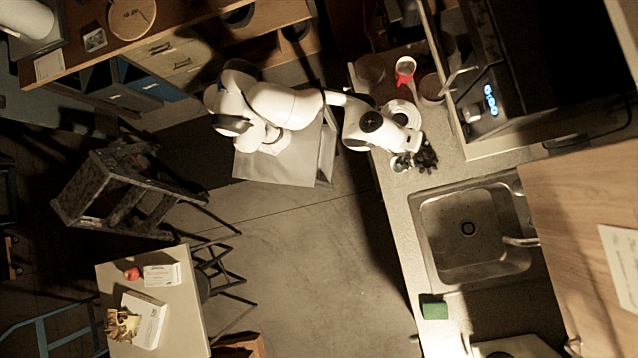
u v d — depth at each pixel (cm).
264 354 222.4
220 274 234.4
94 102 210.7
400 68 127.6
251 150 117.8
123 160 223.5
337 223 219.9
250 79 83.8
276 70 236.1
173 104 251.6
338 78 226.4
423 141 124.5
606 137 79.9
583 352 62.4
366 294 212.9
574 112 64.7
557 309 111.7
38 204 272.4
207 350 154.5
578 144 91.0
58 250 265.0
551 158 57.1
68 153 269.4
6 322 271.6
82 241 260.7
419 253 122.3
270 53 214.9
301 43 219.0
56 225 267.1
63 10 163.7
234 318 230.1
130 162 222.2
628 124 69.8
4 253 257.4
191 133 246.5
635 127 70.6
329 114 170.0
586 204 50.8
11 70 179.9
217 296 233.8
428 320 120.1
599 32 52.9
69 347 256.8
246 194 234.4
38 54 165.0
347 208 219.2
